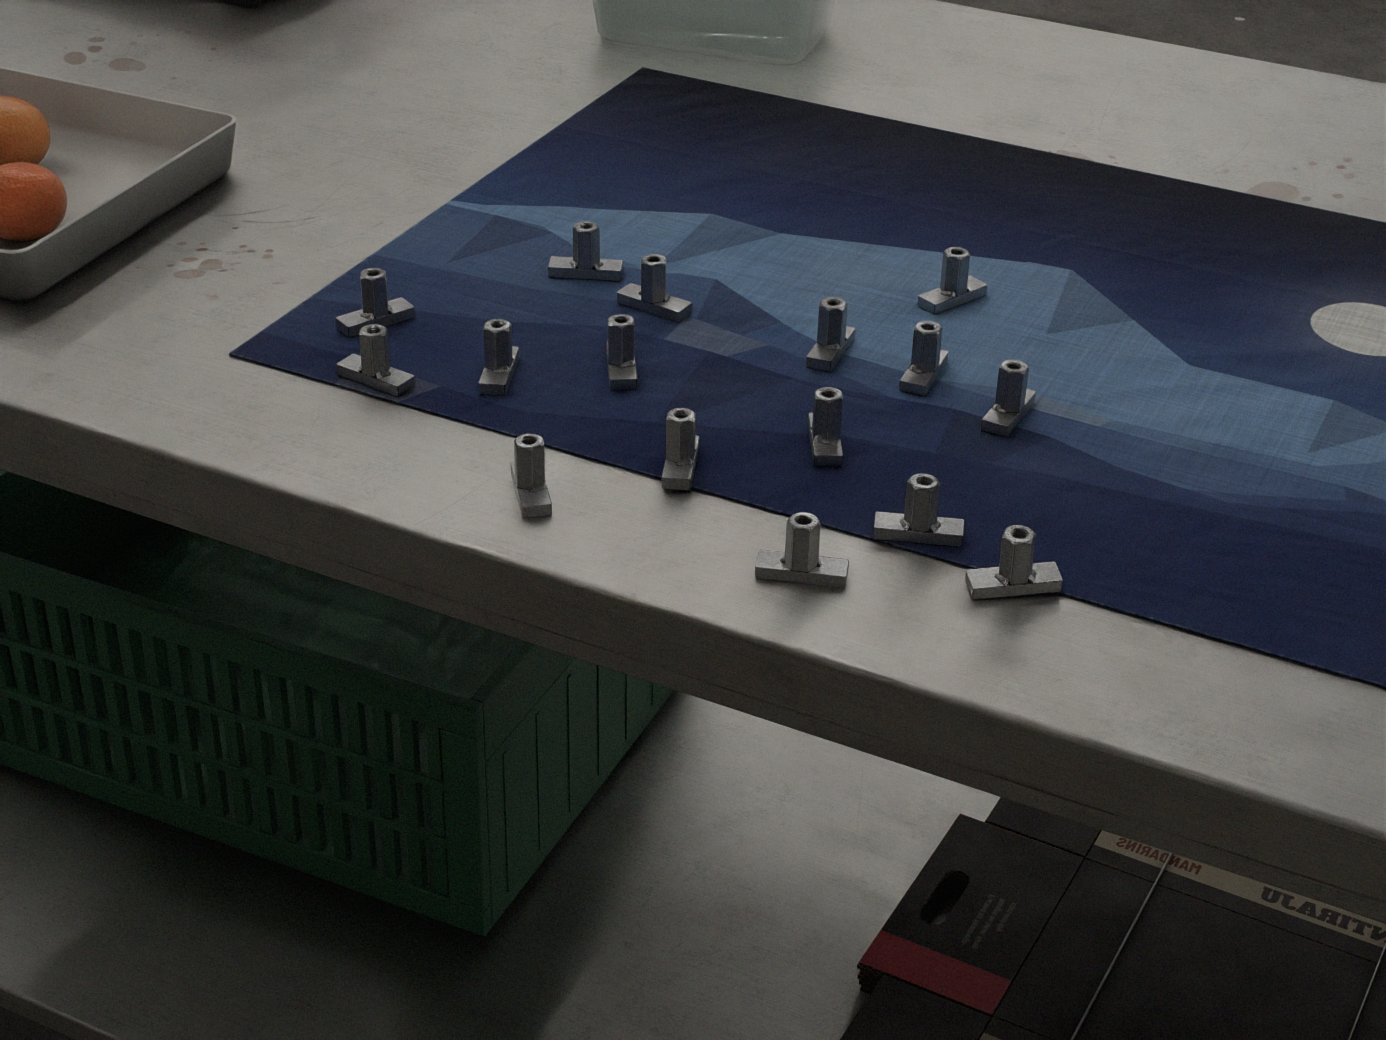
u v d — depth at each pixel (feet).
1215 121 5.250
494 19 5.741
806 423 3.978
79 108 4.985
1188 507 3.762
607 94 5.301
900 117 5.231
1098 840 5.801
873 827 5.967
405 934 5.578
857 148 5.052
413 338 4.223
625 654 3.575
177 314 4.299
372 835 5.548
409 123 5.137
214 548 6.964
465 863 5.403
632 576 3.558
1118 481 3.829
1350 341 4.293
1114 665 3.379
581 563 3.587
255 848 5.743
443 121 5.152
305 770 5.505
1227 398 4.089
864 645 3.410
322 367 4.118
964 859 5.726
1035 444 3.931
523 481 3.725
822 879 5.785
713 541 3.651
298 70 5.407
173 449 3.866
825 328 4.155
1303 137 5.178
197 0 5.817
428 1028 5.306
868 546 3.648
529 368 4.131
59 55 5.459
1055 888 5.639
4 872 5.743
